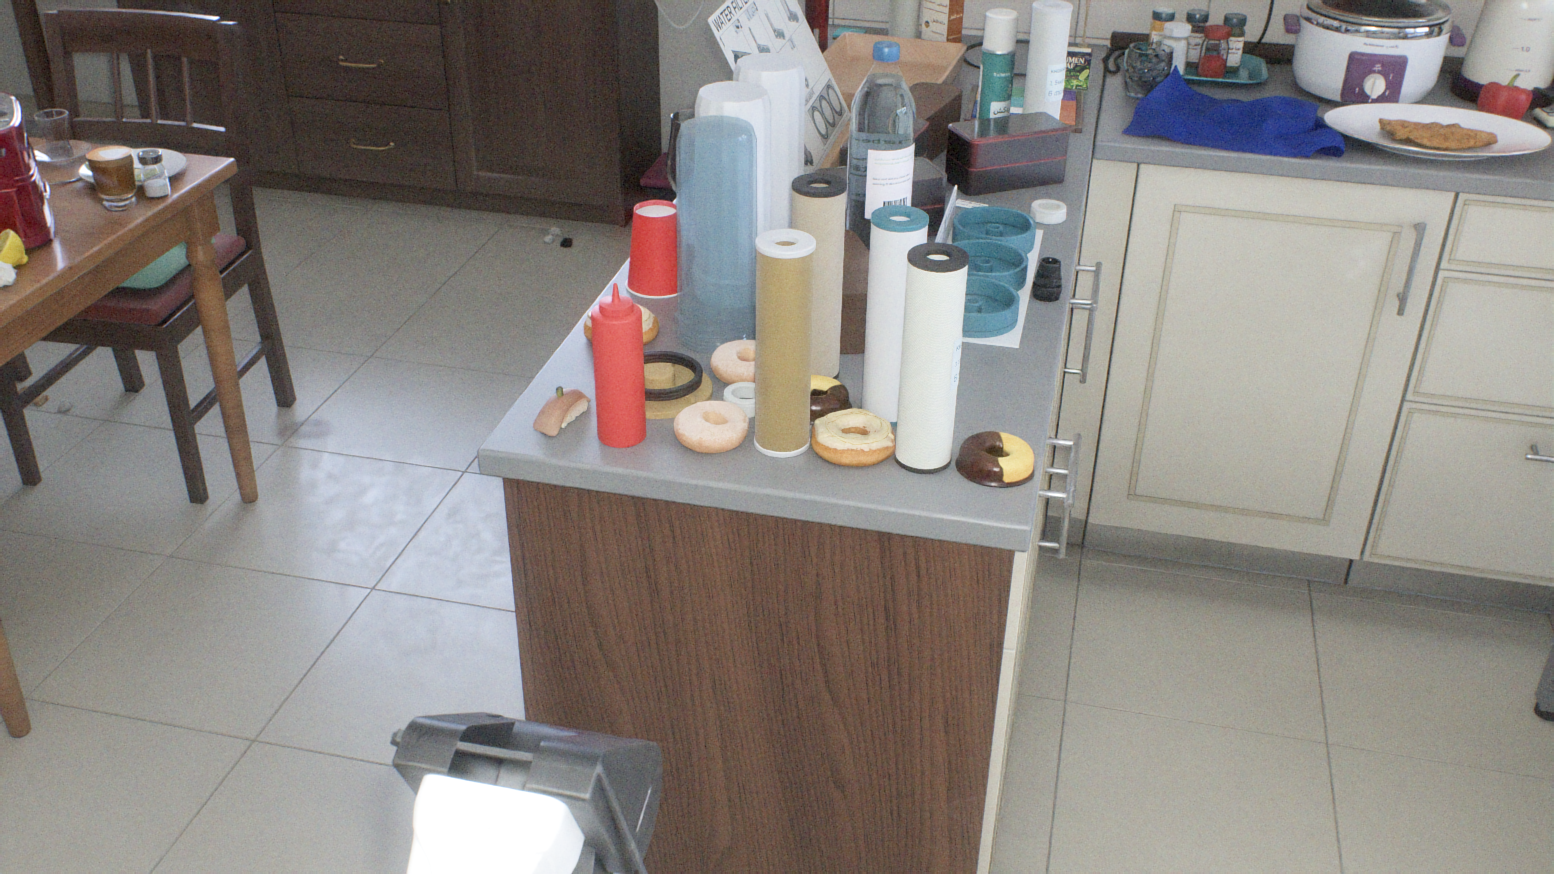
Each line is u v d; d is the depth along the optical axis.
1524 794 2.503
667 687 1.819
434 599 2.932
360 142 4.566
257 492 3.219
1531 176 2.453
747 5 2.327
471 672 2.741
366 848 2.371
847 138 2.499
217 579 2.977
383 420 3.520
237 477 3.176
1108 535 3.072
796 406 1.644
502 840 0.622
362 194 4.694
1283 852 2.385
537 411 1.755
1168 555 3.063
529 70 4.317
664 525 1.696
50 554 3.043
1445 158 2.514
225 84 3.172
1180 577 3.019
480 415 3.545
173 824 2.410
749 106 1.867
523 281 4.188
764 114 1.884
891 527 1.601
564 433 1.713
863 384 1.736
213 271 2.938
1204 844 2.398
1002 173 2.349
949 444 1.643
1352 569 2.979
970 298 1.968
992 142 2.314
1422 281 2.583
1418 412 2.702
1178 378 2.781
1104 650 2.817
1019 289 2.047
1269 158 2.522
